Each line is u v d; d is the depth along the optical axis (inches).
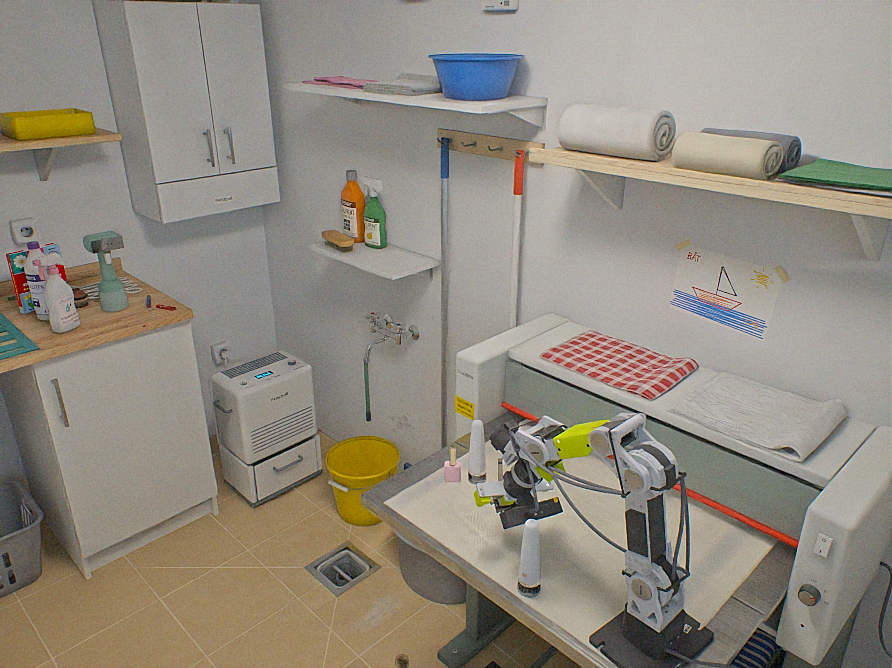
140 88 94.88
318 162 108.50
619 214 72.80
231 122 105.16
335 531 106.89
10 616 92.52
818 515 48.55
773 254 62.78
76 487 92.36
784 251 62.03
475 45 80.02
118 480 96.22
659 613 44.62
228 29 100.93
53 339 86.32
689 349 71.49
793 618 52.24
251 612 92.58
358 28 93.24
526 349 72.22
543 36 73.29
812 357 62.96
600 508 60.54
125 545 102.17
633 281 73.90
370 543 104.45
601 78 69.88
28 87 95.14
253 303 129.34
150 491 100.17
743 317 66.40
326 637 88.80
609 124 62.88
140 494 99.20
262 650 87.09
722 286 67.00
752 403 61.23
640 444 44.30
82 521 94.34
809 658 52.28
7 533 104.03
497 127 81.10
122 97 99.45
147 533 104.14
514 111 72.46
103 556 100.23
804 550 50.01
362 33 92.96
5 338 86.13
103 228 106.95
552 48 72.92
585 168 63.05
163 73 96.40
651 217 70.28
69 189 102.14
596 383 65.48
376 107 95.17
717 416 59.31
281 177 117.32
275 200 114.08
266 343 133.97
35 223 98.68
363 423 121.17
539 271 82.76
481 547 56.08
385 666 84.88
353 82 84.97
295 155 112.47
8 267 99.60
